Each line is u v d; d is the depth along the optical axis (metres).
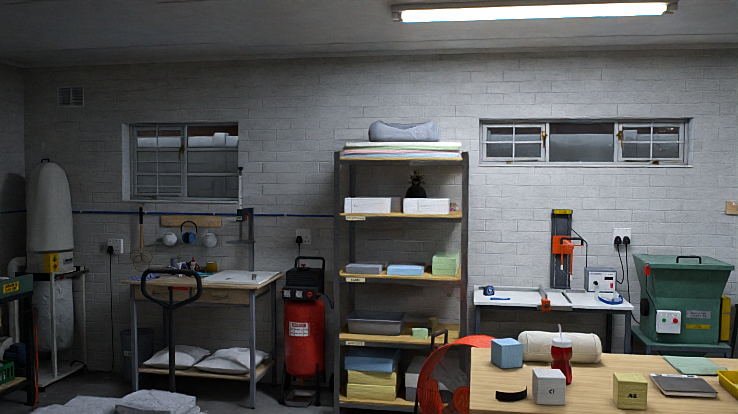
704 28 3.847
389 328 4.315
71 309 5.041
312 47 4.571
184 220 5.027
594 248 4.499
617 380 2.135
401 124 4.543
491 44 4.425
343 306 4.846
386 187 4.745
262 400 4.594
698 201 4.360
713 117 4.316
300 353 4.493
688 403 2.169
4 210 5.057
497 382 2.405
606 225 4.477
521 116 4.547
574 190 4.505
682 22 3.706
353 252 4.788
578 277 4.528
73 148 5.193
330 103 4.791
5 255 5.073
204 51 4.724
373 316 4.610
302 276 4.542
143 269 5.130
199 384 4.929
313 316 4.502
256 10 3.527
